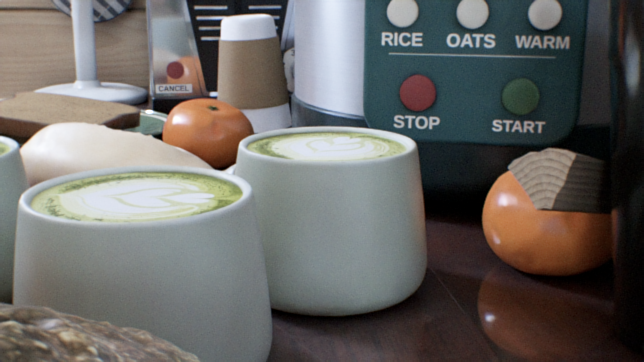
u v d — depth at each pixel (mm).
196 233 272
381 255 360
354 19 512
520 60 471
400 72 488
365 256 357
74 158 518
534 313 374
